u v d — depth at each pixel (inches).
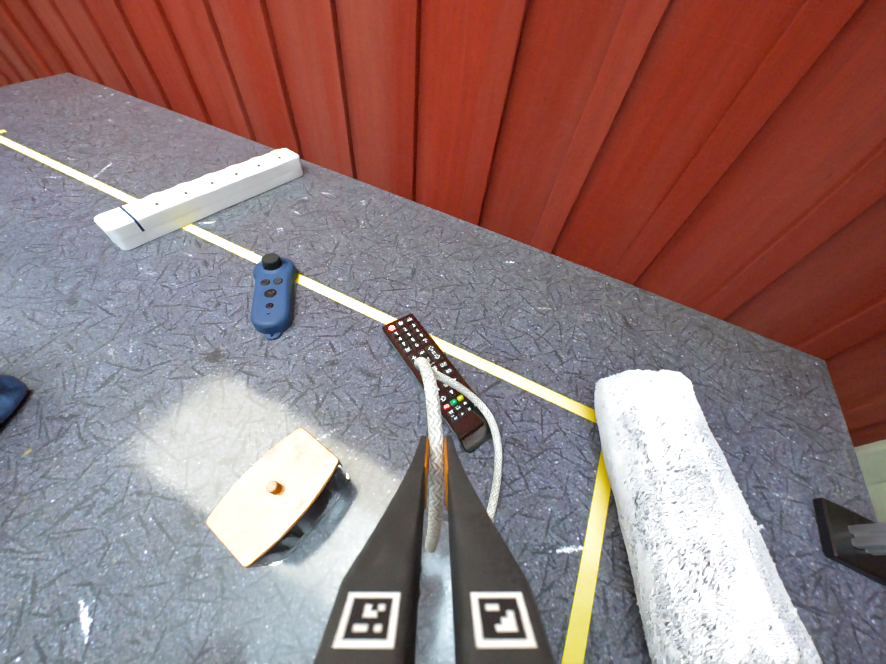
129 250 18.69
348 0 19.70
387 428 13.66
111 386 13.63
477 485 12.60
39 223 19.41
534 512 12.19
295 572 10.43
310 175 25.60
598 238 22.76
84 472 11.57
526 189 22.78
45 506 10.83
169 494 11.42
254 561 8.37
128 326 15.53
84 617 9.28
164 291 17.06
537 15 16.15
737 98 14.52
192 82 30.70
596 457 13.71
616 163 19.04
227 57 27.00
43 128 26.56
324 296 17.88
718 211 18.26
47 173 22.66
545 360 16.59
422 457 5.91
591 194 20.94
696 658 7.84
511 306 18.74
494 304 18.71
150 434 12.60
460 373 15.65
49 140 25.46
